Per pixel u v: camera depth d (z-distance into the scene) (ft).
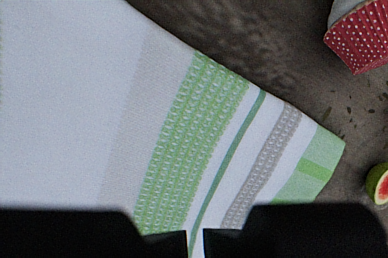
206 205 0.618
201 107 0.456
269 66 0.548
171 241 0.193
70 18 0.304
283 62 0.564
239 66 0.498
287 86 0.617
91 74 0.334
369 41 0.481
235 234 0.187
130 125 0.391
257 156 0.628
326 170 0.817
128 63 0.345
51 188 0.372
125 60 0.341
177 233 0.223
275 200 0.782
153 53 0.356
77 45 0.315
